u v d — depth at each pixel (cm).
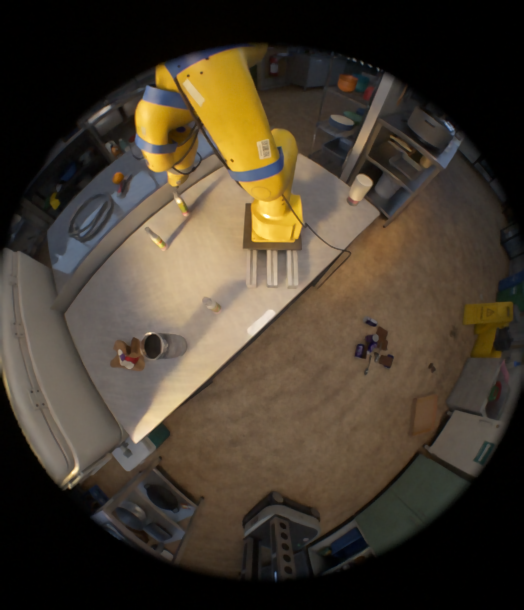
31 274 41.4
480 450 60.2
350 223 56.0
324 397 129.6
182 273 52.5
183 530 69.8
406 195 148.5
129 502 68.9
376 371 132.8
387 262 150.0
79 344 48.2
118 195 57.9
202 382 46.9
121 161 64.8
